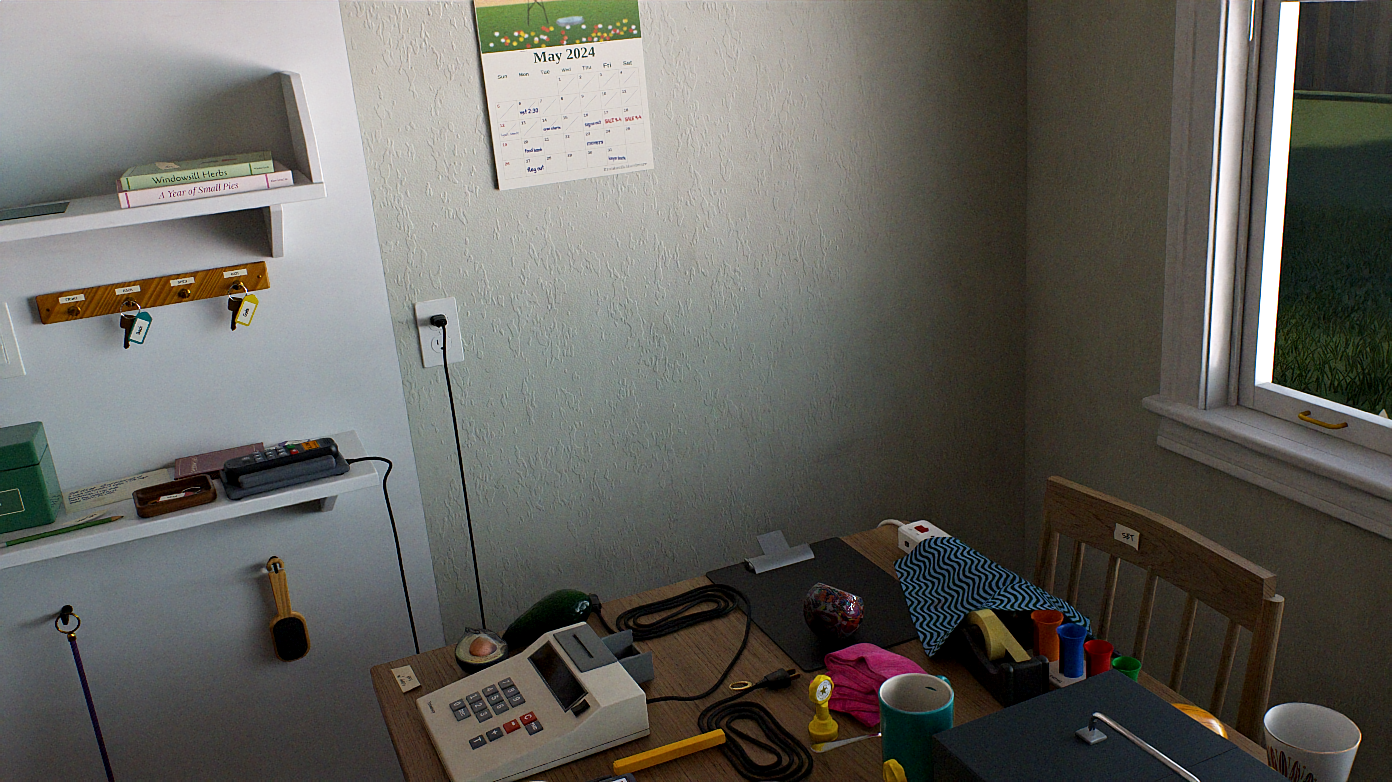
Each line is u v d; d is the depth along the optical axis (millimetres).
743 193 2216
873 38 2239
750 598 1713
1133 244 2216
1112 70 2177
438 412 2096
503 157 2016
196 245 1871
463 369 2093
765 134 2203
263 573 2048
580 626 1550
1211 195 2011
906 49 2272
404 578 1967
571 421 2200
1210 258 2046
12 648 1919
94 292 1819
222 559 2014
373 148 1938
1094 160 2266
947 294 2456
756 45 2151
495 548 2206
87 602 1946
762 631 1630
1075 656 1444
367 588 2128
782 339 2330
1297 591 2024
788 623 1638
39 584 1910
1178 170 2055
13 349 1804
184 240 1863
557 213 2087
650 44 2074
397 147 1952
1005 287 2509
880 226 2351
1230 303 2085
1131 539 1606
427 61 1936
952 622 1601
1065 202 2364
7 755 1959
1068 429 2494
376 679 1595
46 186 1770
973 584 1645
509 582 2235
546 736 1370
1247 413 2098
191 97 1815
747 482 2384
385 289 2004
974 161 2398
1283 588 2051
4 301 1787
